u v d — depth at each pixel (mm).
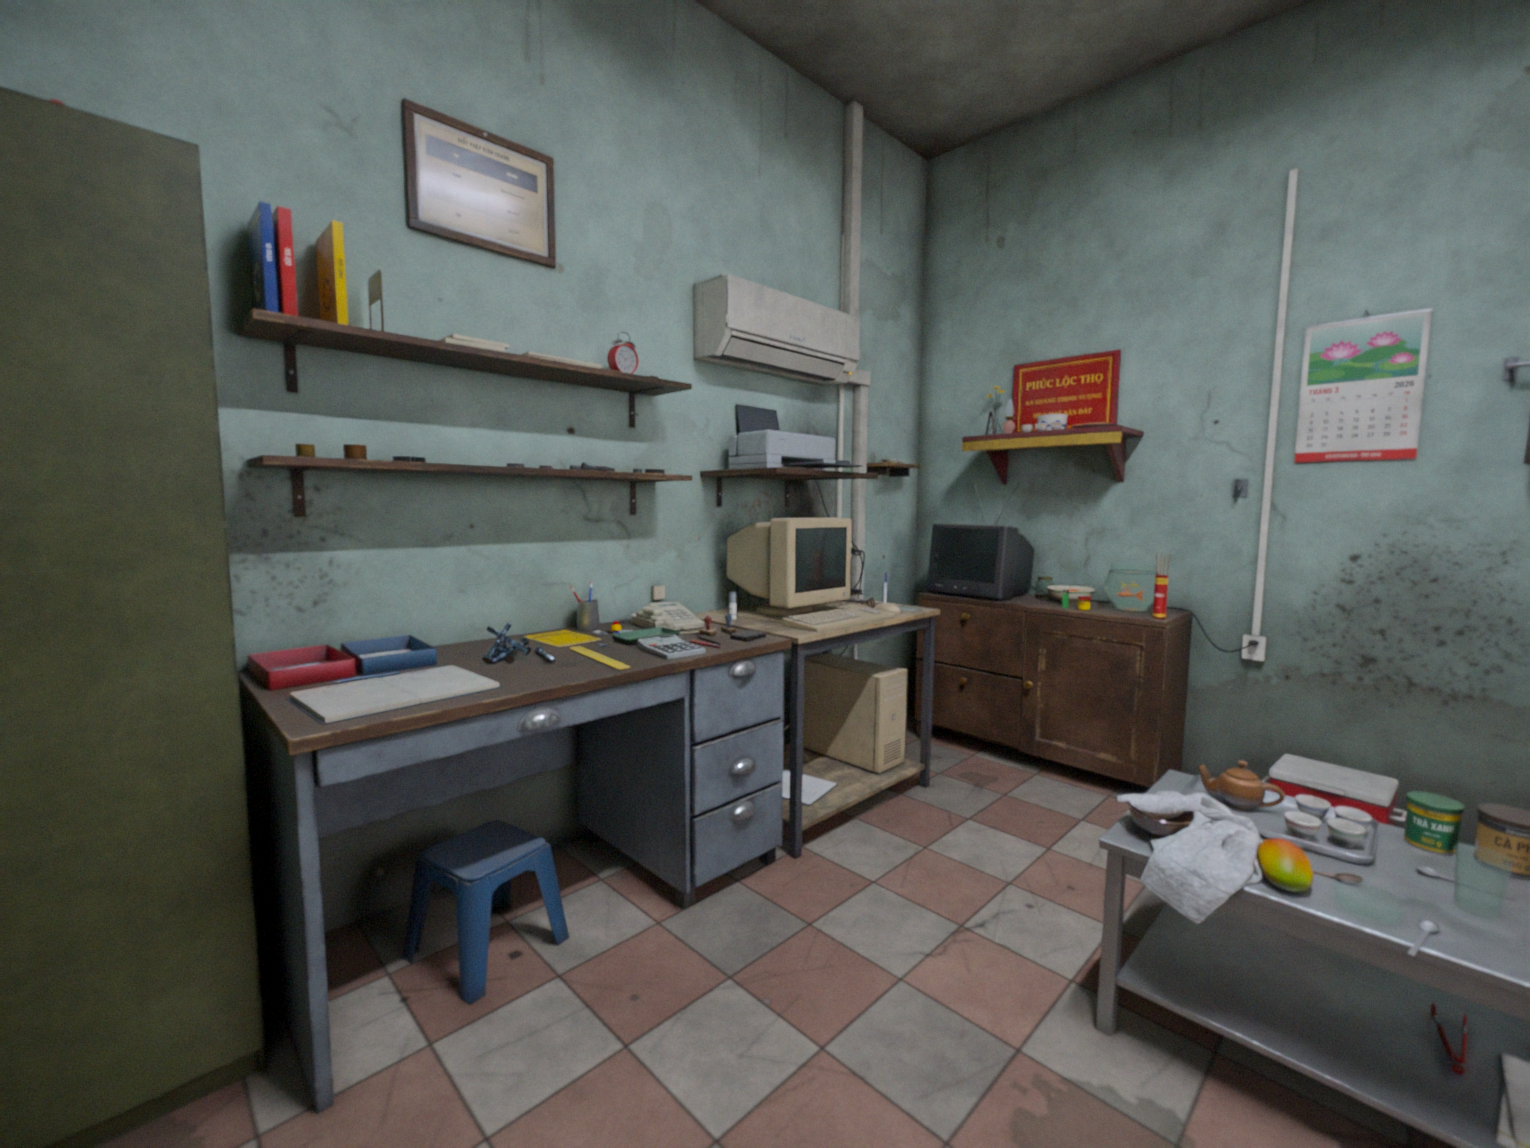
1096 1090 1331
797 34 2582
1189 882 1301
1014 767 2978
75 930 1135
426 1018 1504
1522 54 2058
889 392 3439
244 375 1591
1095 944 1776
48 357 1063
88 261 1086
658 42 2320
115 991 1177
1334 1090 1335
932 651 2706
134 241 1122
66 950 1129
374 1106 1284
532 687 1509
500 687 1504
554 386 2146
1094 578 3055
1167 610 2776
